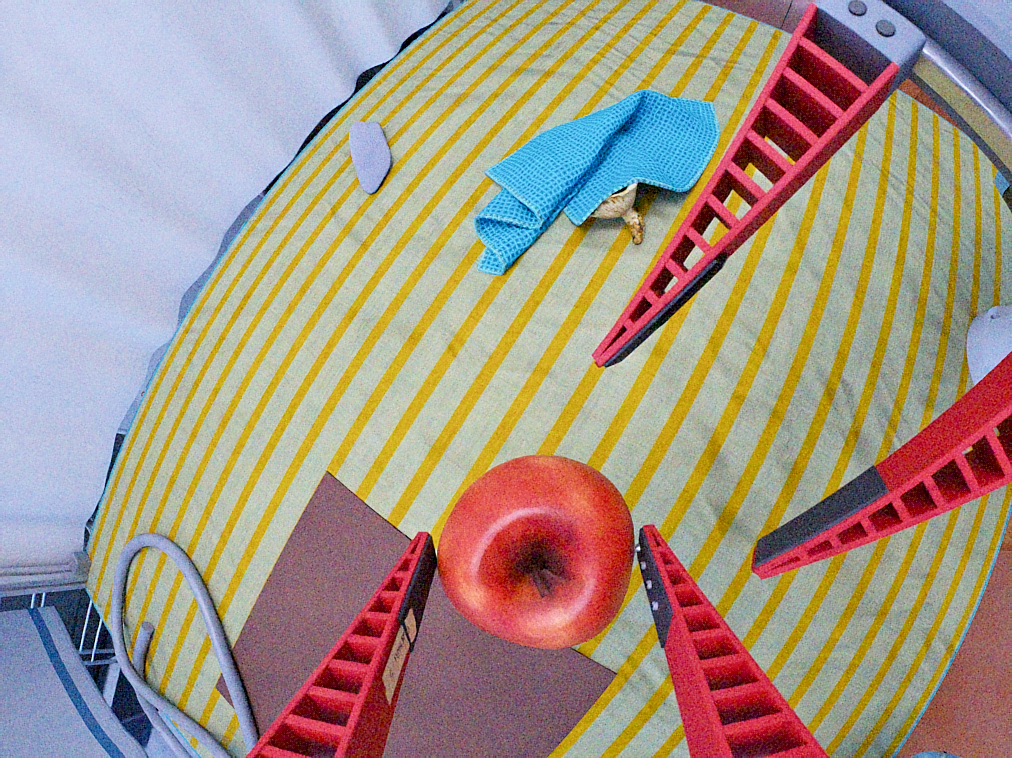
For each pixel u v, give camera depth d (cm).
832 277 33.0
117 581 36.8
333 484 36.1
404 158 44.2
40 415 31.5
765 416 31.6
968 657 51.1
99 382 37.9
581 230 38.1
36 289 25.8
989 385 6.0
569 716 28.1
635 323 10.0
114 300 35.1
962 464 5.8
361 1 40.1
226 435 39.8
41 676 42.3
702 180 37.5
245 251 45.6
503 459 34.4
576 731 27.9
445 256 39.8
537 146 39.1
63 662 49.7
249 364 41.3
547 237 38.5
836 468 29.4
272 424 39.0
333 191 45.0
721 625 8.6
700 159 37.8
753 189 7.6
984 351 25.8
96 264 32.3
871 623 25.3
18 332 25.7
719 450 31.7
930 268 31.1
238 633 34.4
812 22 5.7
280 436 38.5
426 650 31.3
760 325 33.3
